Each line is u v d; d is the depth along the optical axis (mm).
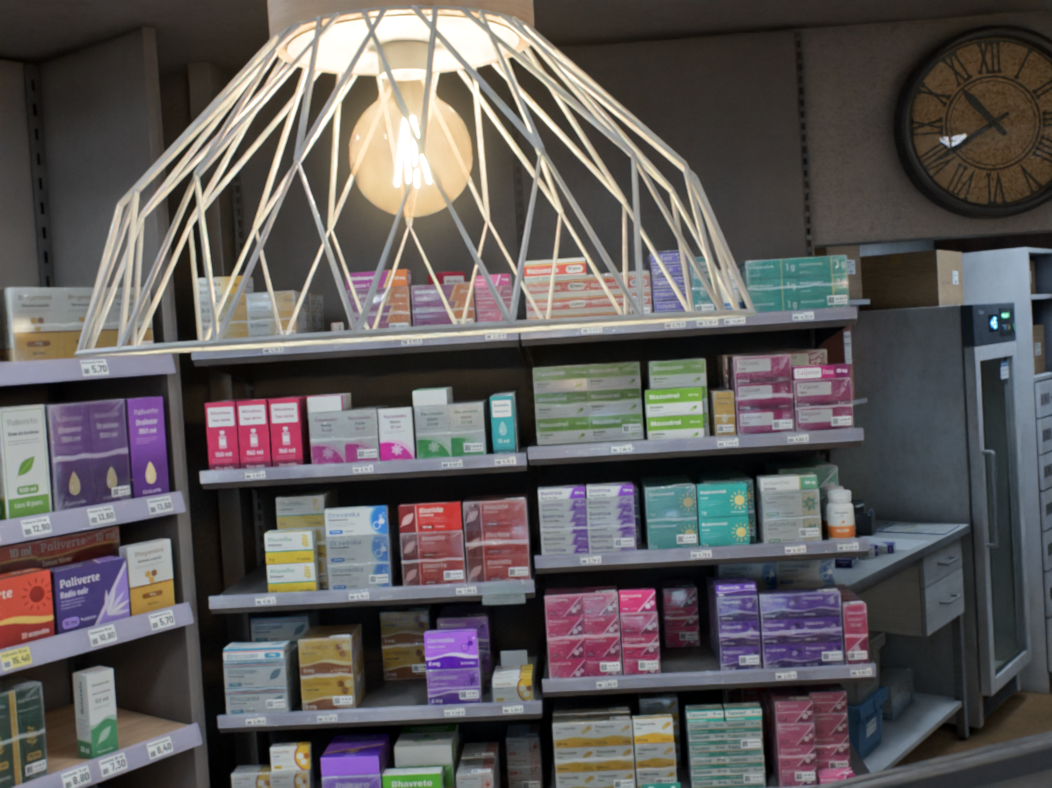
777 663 2251
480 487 2617
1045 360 5969
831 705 2298
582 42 2578
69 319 2088
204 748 2307
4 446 1988
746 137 2561
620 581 2609
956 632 5082
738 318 2209
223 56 2507
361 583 2284
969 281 5736
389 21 838
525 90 2580
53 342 2062
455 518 2272
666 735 2268
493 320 2253
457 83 2587
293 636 2428
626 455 2233
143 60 2231
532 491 2611
